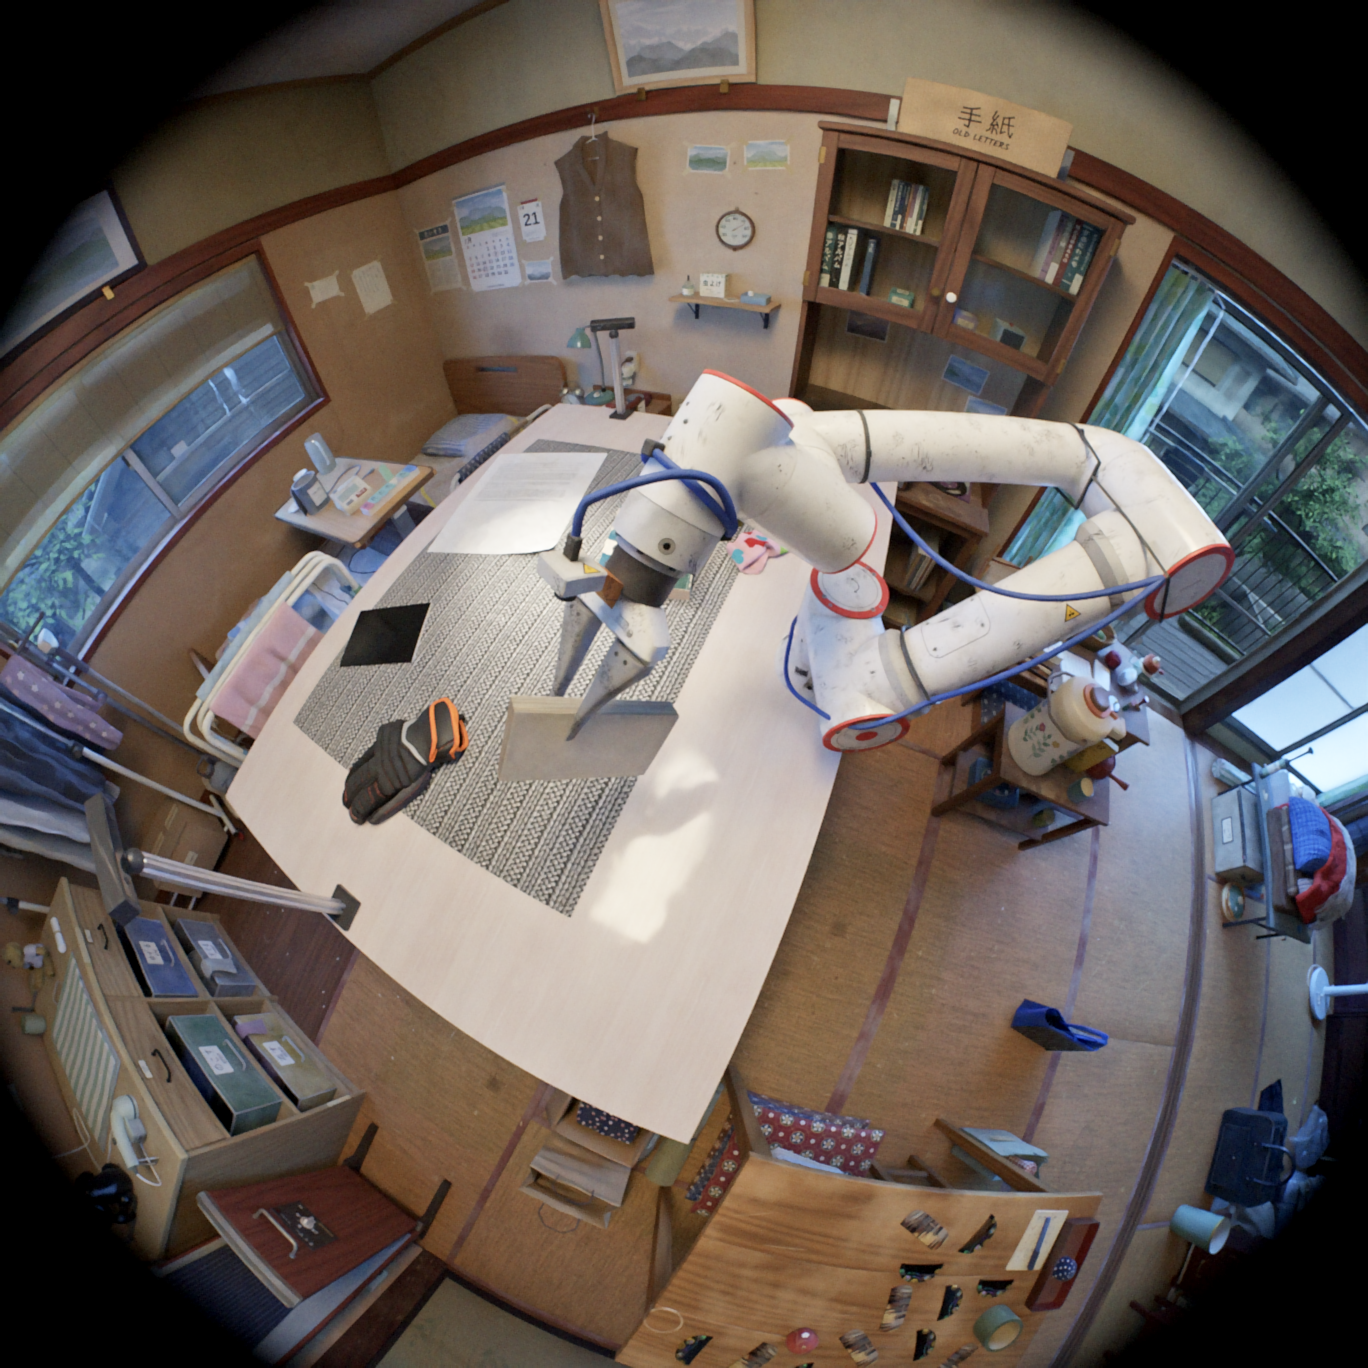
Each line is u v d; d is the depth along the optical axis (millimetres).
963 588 1850
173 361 624
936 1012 1121
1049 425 323
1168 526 238
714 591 844
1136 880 1252
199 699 621
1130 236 430
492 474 1063
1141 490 260
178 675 1125
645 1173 852
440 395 1959
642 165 824
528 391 1832
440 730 648
